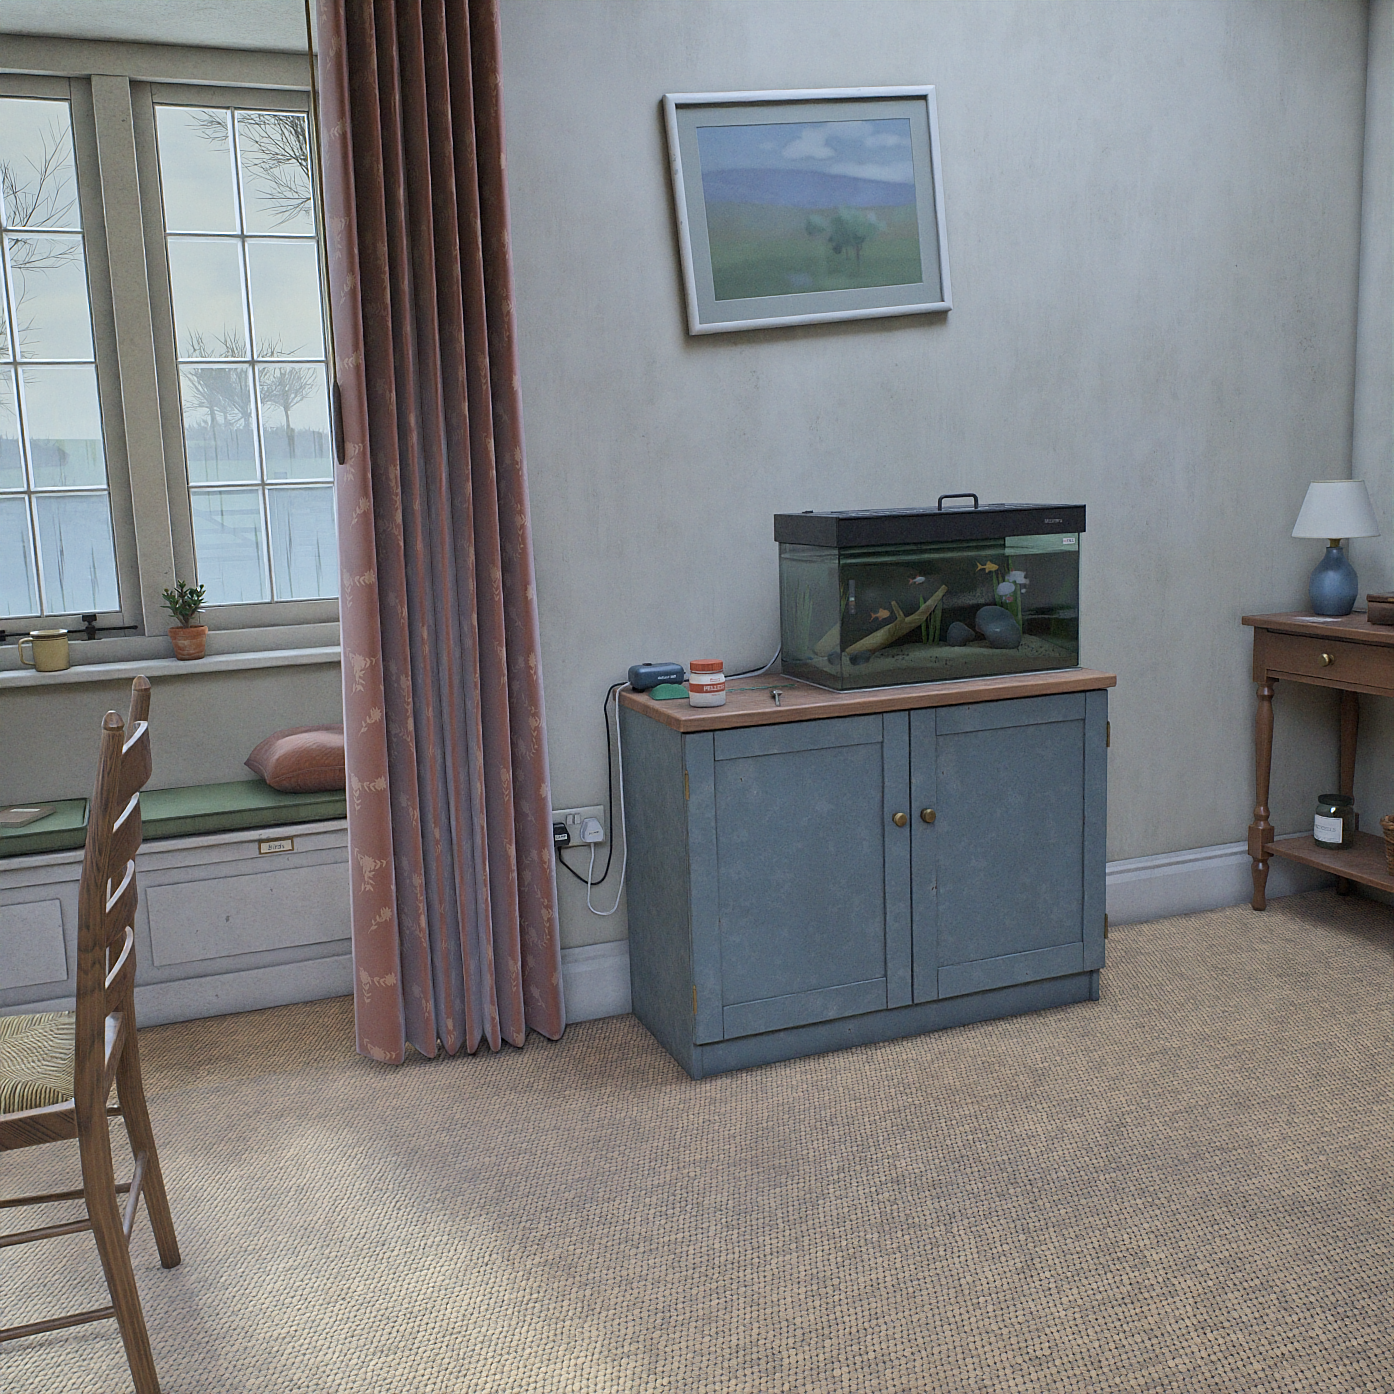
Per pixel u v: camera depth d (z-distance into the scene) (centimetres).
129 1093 216.5
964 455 335.5
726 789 276.1
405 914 296.7
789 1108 270.5
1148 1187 236.6
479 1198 240.8
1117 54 335.9
